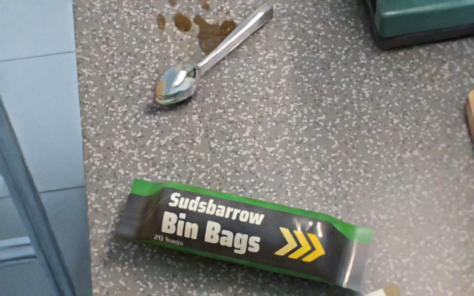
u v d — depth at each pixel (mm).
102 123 919
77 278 1844
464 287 828
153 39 965
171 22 974
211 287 835
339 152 896
